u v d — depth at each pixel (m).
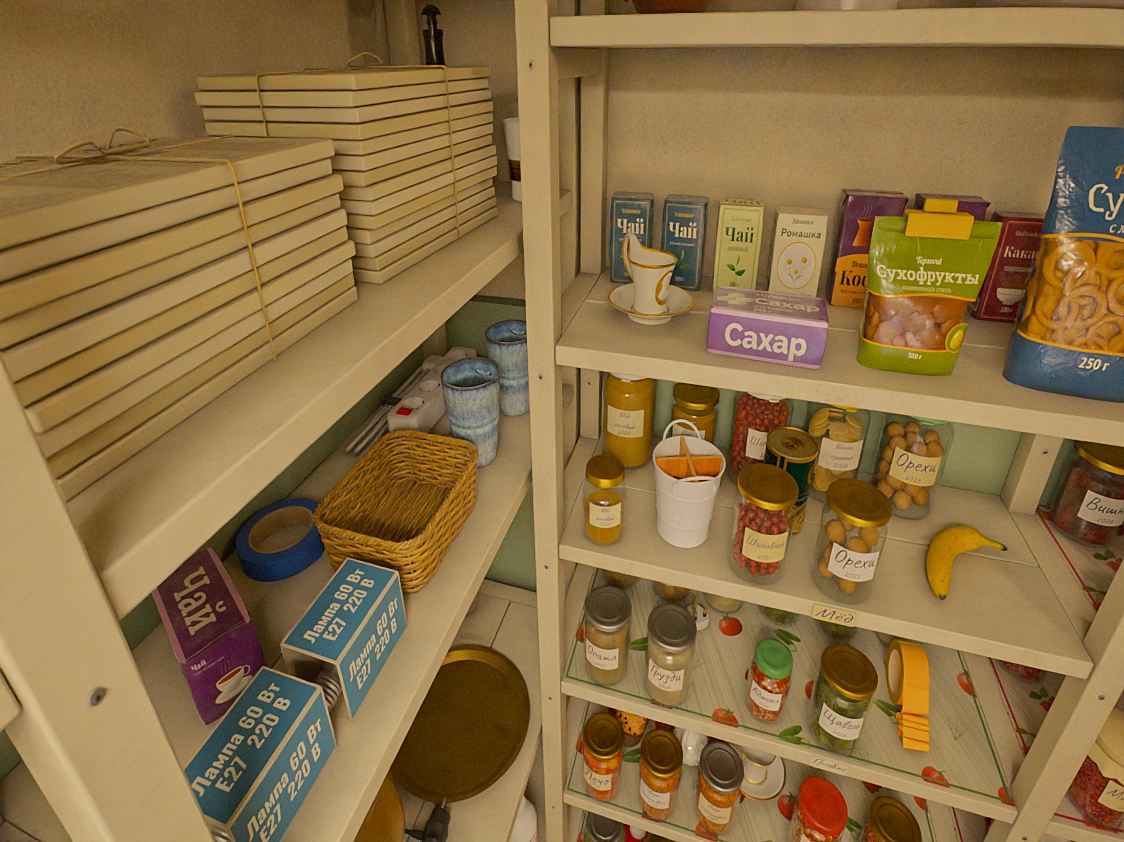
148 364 0.325
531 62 0.623
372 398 1.005
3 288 0.255
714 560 0.857
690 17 0.566
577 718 1.277
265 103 0.528
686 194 0.942
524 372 0.956
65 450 0.290
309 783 0.485
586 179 0.941
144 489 0.302
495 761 1.045
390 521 0.764
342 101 0.499
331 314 0.494
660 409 1.108
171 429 0.351
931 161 0.819
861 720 0.856
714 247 0.961
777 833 1.078
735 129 0.882
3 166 0.383
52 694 0.232
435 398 0.960
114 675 0.257
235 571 0.699
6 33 0.448
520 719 1.109
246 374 0.405
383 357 0.454
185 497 0.296
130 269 0.311
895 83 0.797
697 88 0.876
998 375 0.675
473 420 0.826
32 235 0.266
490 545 0.734
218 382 0.381
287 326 0.442
